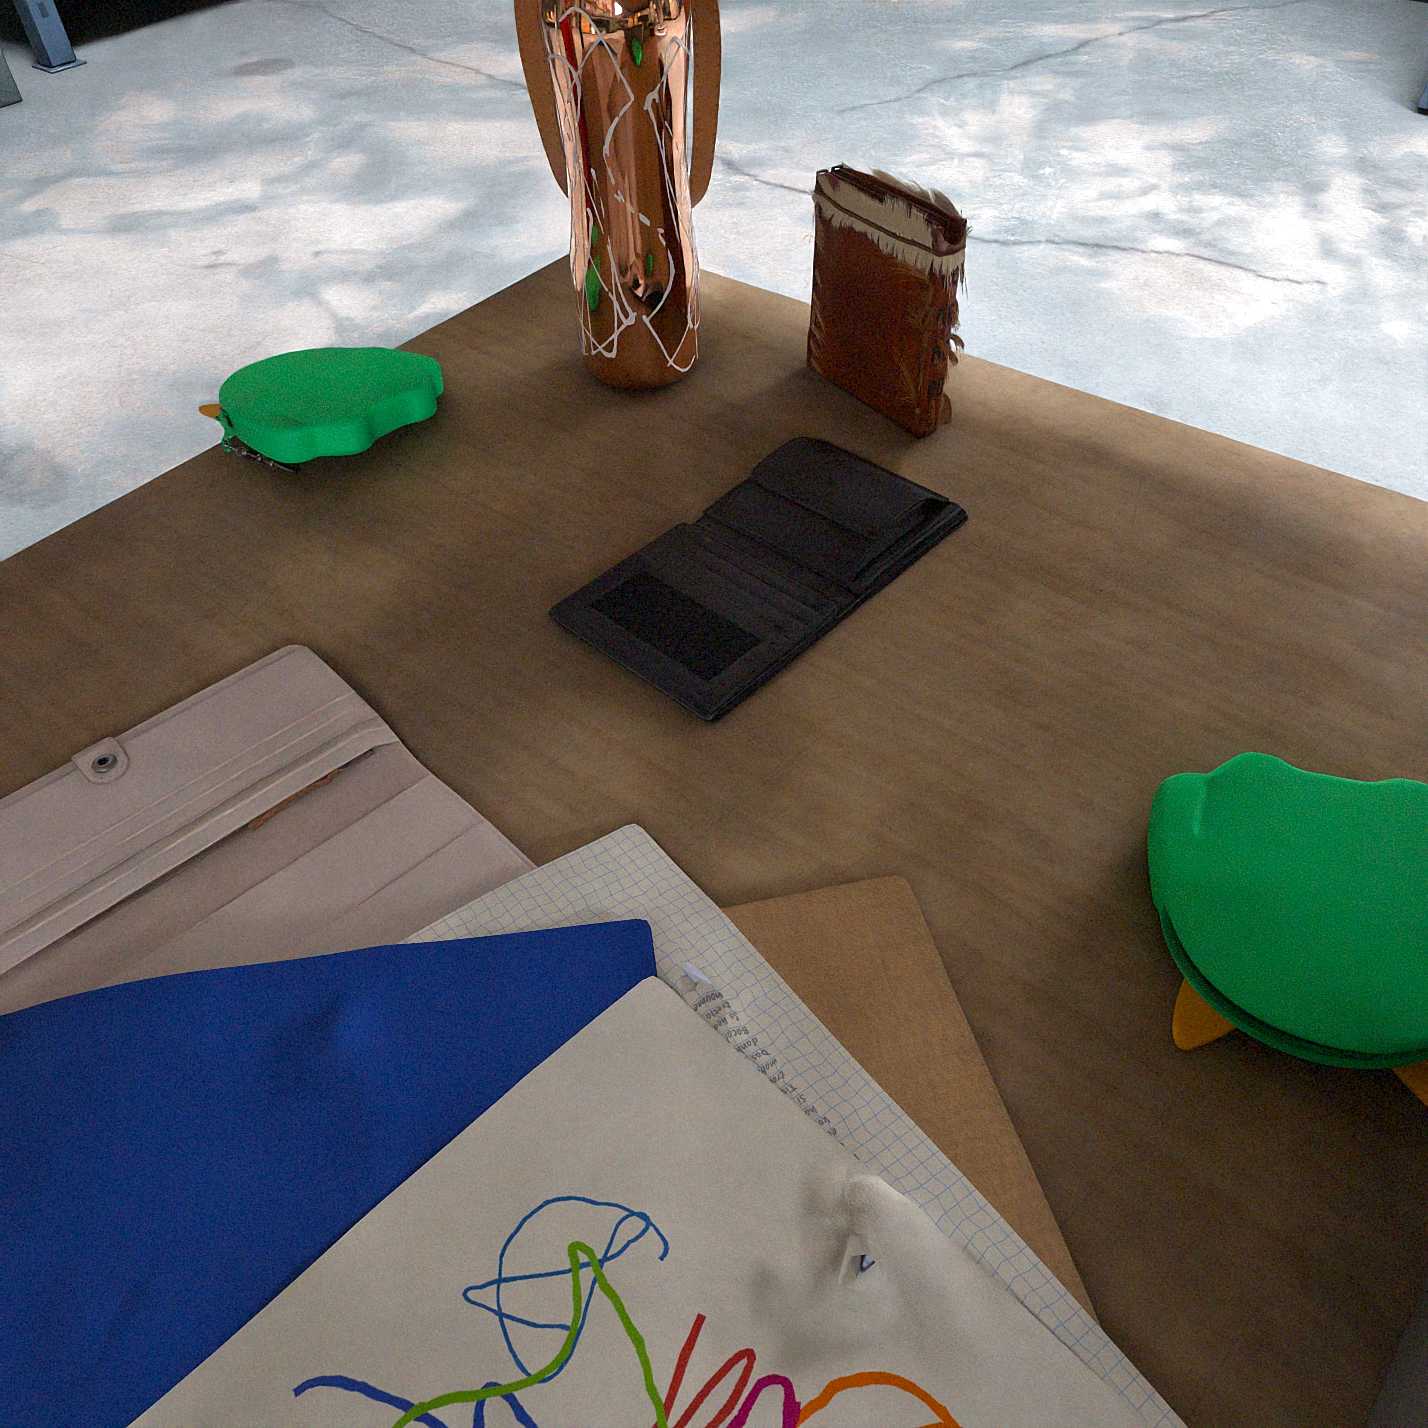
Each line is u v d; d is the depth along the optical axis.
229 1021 0.369
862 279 0.595
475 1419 0.285
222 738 0.467
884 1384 0.291
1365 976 0.357
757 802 0.445
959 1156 0.338
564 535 0.568
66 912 0.407
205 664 0.509
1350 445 0.968
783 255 1.251
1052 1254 0.317
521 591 0.539
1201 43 1.720
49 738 0.479
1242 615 0.514
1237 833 0.399
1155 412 1.012
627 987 0.380
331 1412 0.291
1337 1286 0.319
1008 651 0.502
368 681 0.499
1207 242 1.247
